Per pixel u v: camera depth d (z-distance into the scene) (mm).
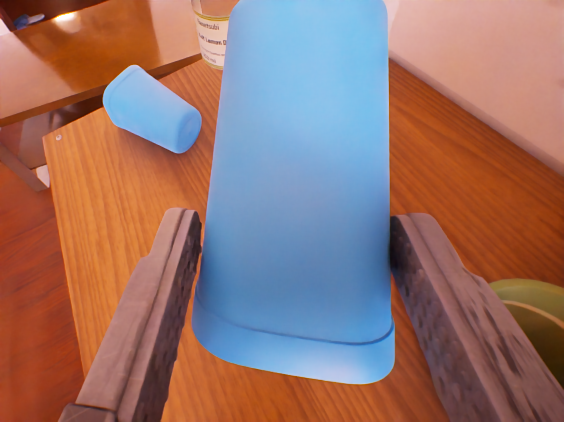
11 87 1235
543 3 244
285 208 81
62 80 1208
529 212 258
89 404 57
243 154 85
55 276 1228
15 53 1378
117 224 312
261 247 83
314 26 78
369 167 80
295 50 80
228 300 86
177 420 217
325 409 208
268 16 82
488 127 309
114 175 348
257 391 219
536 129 286
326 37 78
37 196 1469
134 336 66
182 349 241
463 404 59
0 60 1364
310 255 80
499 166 284
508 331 59
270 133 82
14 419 980
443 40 328
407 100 344
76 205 333
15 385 1033
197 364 234
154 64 1174
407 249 81
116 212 320
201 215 303
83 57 1276
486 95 313
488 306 64
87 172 357
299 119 80
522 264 238
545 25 249
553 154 282
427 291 72
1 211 1452
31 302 1184
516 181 274
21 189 1509
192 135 341
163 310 72
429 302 71
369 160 80
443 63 339
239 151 86
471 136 306
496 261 242
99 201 332
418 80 357
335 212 79
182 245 88
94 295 276
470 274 71
